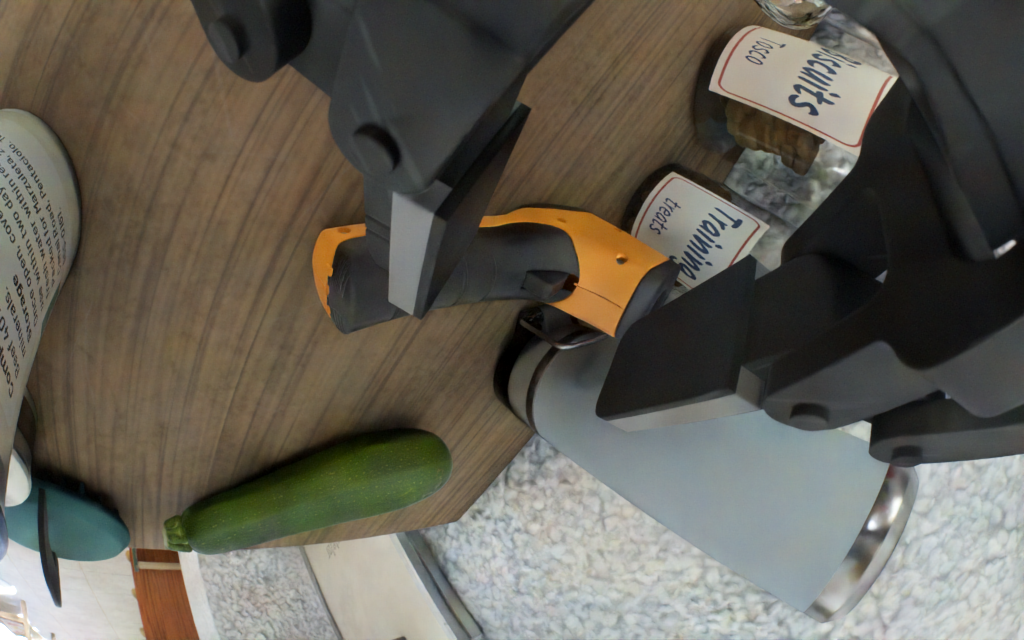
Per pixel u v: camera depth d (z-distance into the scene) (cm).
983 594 9.7
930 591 13.7
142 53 7.5
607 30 17.0
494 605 38.1
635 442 17.8
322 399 20.8
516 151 18.8
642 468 17.3
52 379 9.9
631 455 17.8
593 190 23.3
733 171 32.3
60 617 81.5
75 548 10.9
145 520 16.9
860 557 9.0
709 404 5.0
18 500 6.6
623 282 17.9
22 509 7.8
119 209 9.7
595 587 32.1
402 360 22.7
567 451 22.1
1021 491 10.5
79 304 9.9
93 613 101.3
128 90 7.8
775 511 12.1
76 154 7.5
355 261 12.4
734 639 22.9
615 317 18.5
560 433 22.0
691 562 27.5
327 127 13.2
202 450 17.5
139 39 7.1
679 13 18.3
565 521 35.7
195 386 15.5
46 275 6.0
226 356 15.8
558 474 37.5
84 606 94.9
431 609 39.1
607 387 7.9
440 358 24.5
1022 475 10.9
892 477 10.0
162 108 9.0
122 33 6.5
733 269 5.7
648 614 28.3
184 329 13.8
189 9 7.7
